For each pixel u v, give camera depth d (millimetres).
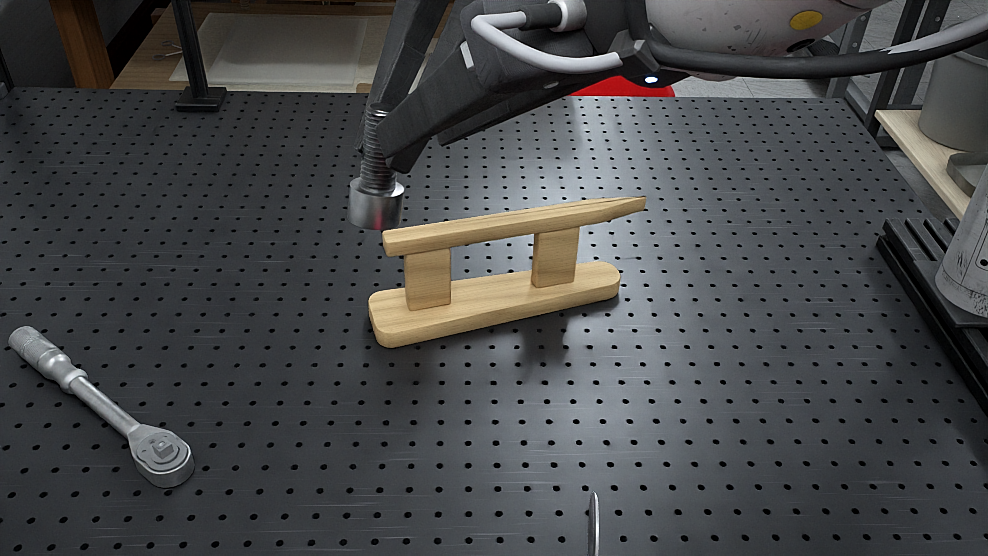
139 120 1199
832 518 707
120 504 696
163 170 1098
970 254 828
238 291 912
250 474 723
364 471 729
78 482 712
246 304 896
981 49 2336
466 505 705
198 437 753
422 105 367
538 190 1089
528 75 285
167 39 1810
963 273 841
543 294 890
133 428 732
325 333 865
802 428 784
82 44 1522
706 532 692
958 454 766
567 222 849
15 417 765
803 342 877
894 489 733
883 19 3644
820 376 838
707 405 803
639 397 808
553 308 897
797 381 835
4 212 1013
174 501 700
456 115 346
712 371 839
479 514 699
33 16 2299
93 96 1250
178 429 760
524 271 920
